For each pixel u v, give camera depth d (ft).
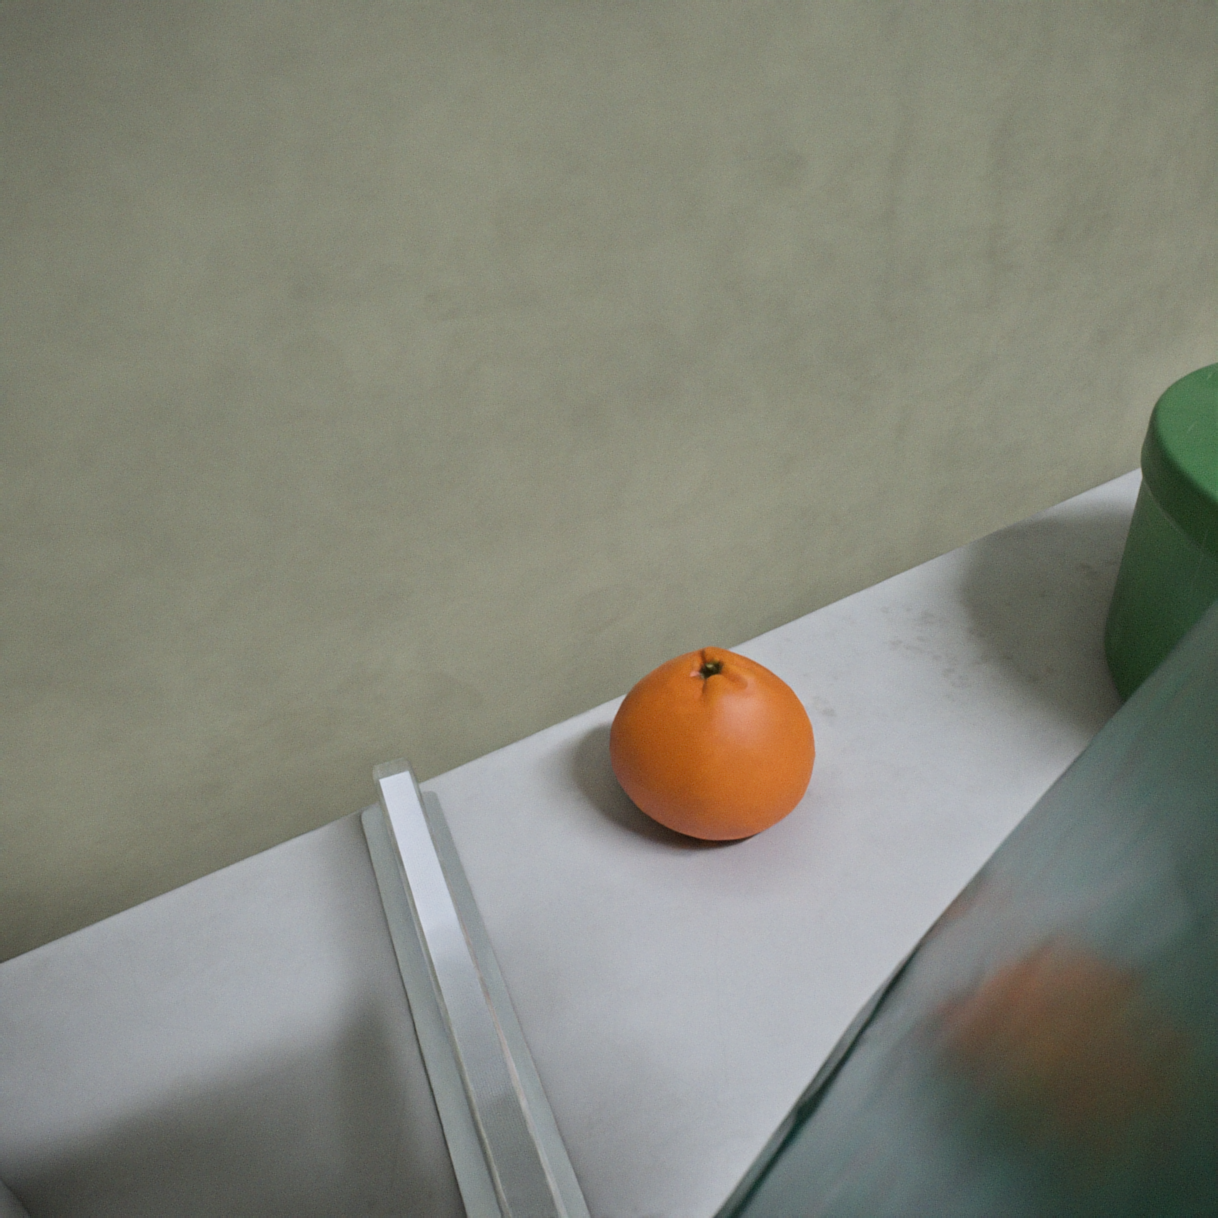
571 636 1.160
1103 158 1.266
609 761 1.063
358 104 0.779
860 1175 0.188
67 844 0.939
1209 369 1.122
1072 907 0.201
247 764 1.007
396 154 0.812
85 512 0.812
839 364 1.186
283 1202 0.693
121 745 0.923
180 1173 0.714
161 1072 0.785
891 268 1.159
